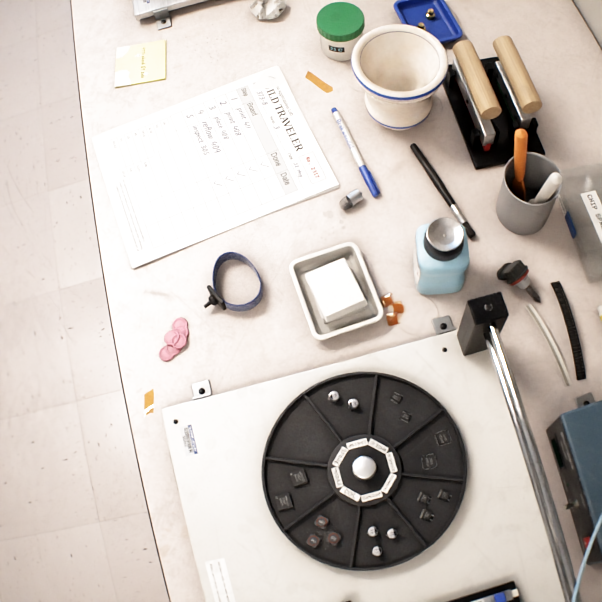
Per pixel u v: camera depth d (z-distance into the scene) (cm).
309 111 104.7
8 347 193.2
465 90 99.0
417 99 92.2
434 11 109.5
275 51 109.1
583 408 79.3
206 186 101.6
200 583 83.6
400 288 94.6
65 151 213.5
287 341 93.3
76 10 116.0
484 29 108.1
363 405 87.1
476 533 81.7
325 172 100.7
